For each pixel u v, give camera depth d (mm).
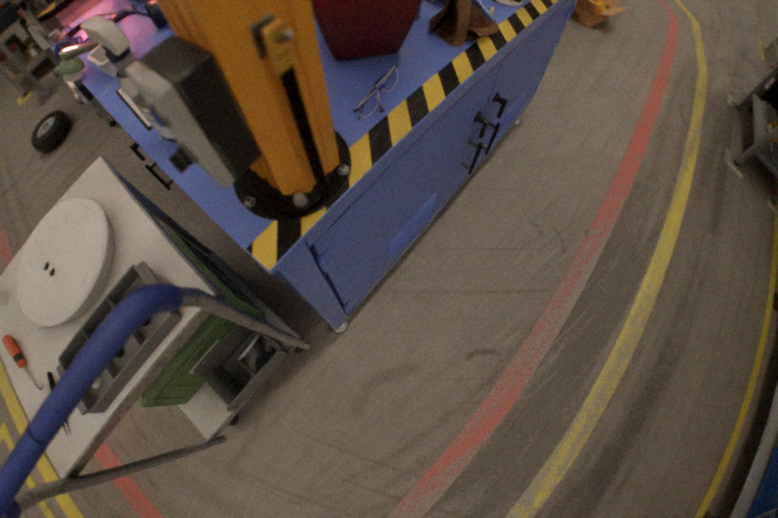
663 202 1375
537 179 1424
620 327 1178
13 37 1916
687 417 1020
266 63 255
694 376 1077
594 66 1728
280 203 456
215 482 1028
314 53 290
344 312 1034
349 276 816
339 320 1045
